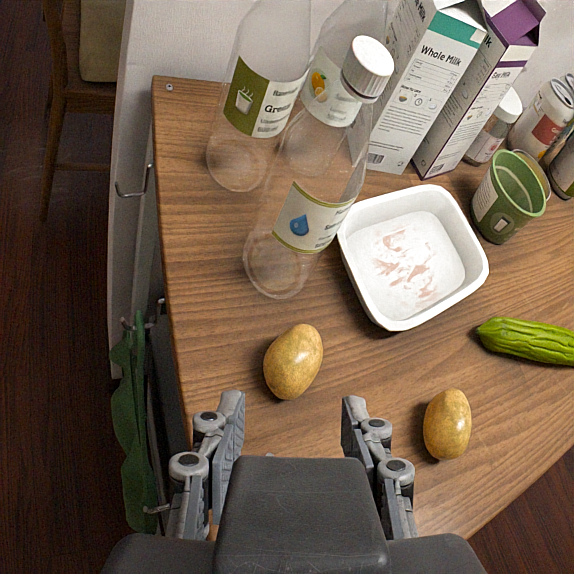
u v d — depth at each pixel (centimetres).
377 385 36.2
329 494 7.7
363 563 6.0
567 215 71.5
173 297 31.0
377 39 57.6
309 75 41.5
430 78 47.1
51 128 83.5
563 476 136.6
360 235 45.5
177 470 13.1
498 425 39.7
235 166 42.2
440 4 42.4
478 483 34.6
